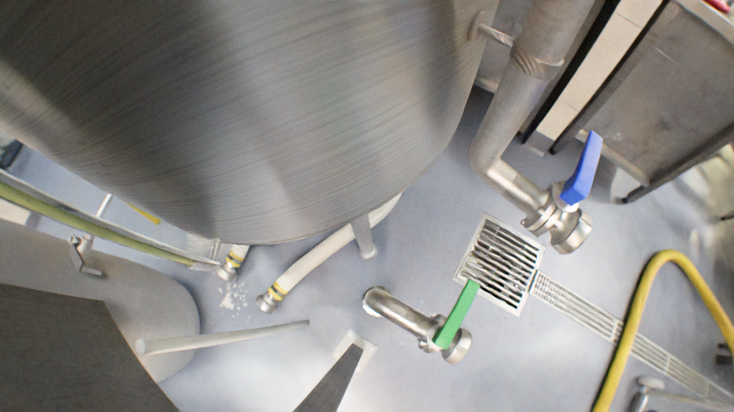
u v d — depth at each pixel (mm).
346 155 276
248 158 217
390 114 252
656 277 750
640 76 494
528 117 944
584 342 720
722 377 451
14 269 227
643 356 638
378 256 925
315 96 184
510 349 758
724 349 503
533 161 1018
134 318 526
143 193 231
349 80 186
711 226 767
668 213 847
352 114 223
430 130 347
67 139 124
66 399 88
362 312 857
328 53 155
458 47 229
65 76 80
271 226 374
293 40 134
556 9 135
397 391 746
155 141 160
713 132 382
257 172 241
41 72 68
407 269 899
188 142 173
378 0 133
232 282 926
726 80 262
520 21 652
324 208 370
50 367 95
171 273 956
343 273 912
